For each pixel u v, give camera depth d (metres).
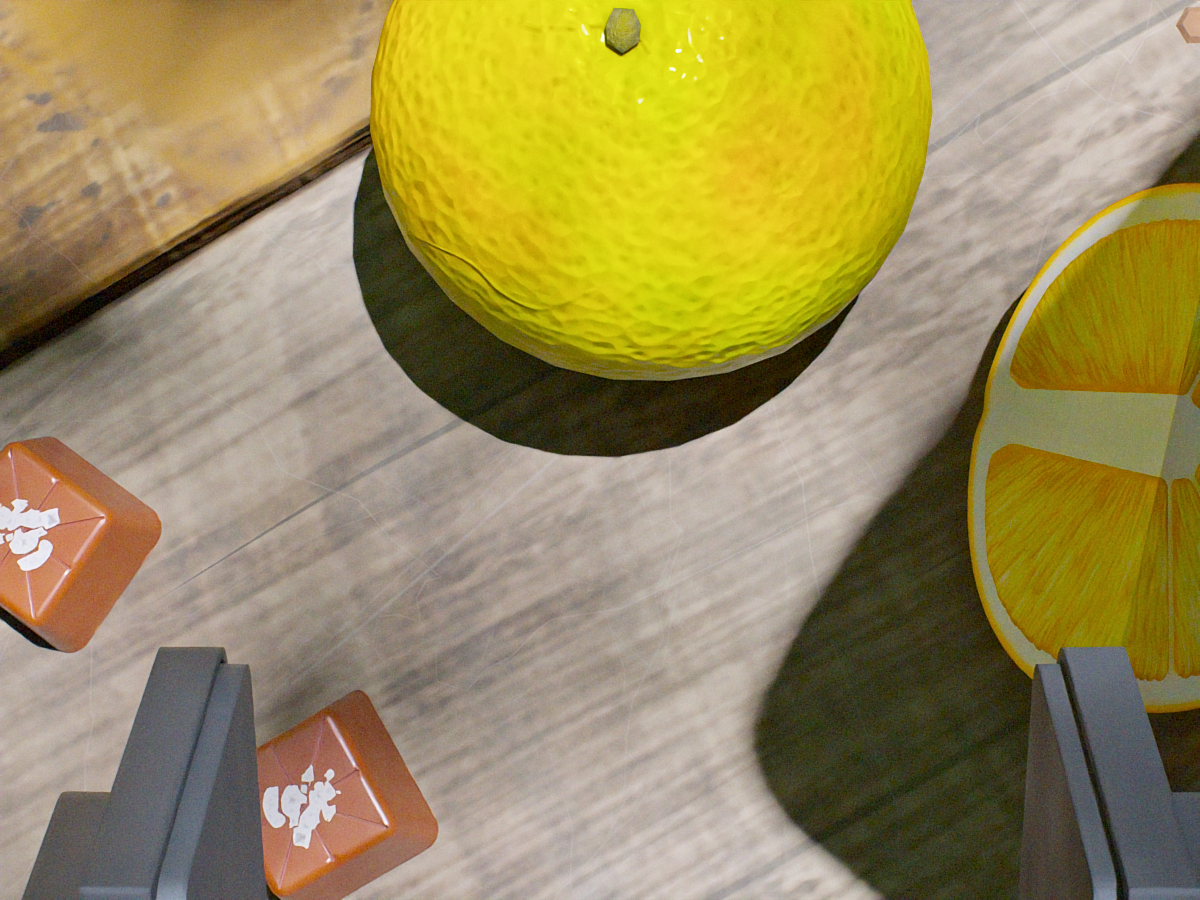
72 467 0.473
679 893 0.458
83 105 0.492
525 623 0.468
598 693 0.464
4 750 0.478
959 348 0.463
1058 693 0.227
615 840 0.461
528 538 0.469
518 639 0.467
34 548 0.463
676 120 0.393
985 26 0.469
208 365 0.481
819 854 0.456
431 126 0.406
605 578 0.467
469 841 0.465
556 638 0.467
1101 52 0.465
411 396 0.475
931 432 0.462
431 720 0.468
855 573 0.461
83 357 0.485
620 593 0.466
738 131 0.395
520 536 0.470
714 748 0.461
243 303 0.482
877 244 0.419
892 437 0.463
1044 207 0.464
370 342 0.477
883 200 0.413
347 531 0.474
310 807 0.451
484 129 0.401
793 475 0.464
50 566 0.462
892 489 0.462
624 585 0.466
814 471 0.464
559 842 0.462
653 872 0.459
